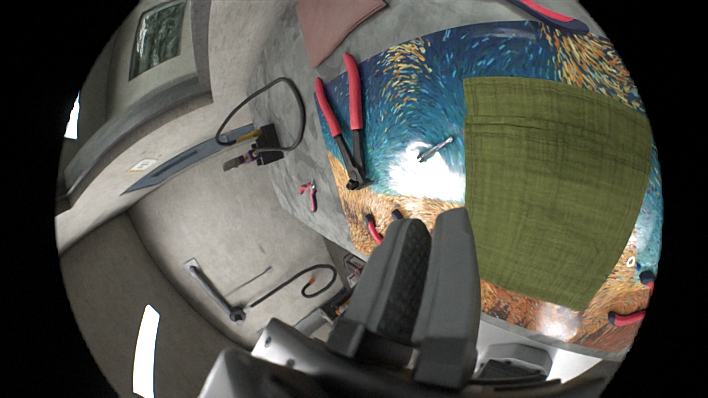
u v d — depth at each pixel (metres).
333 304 1.602
